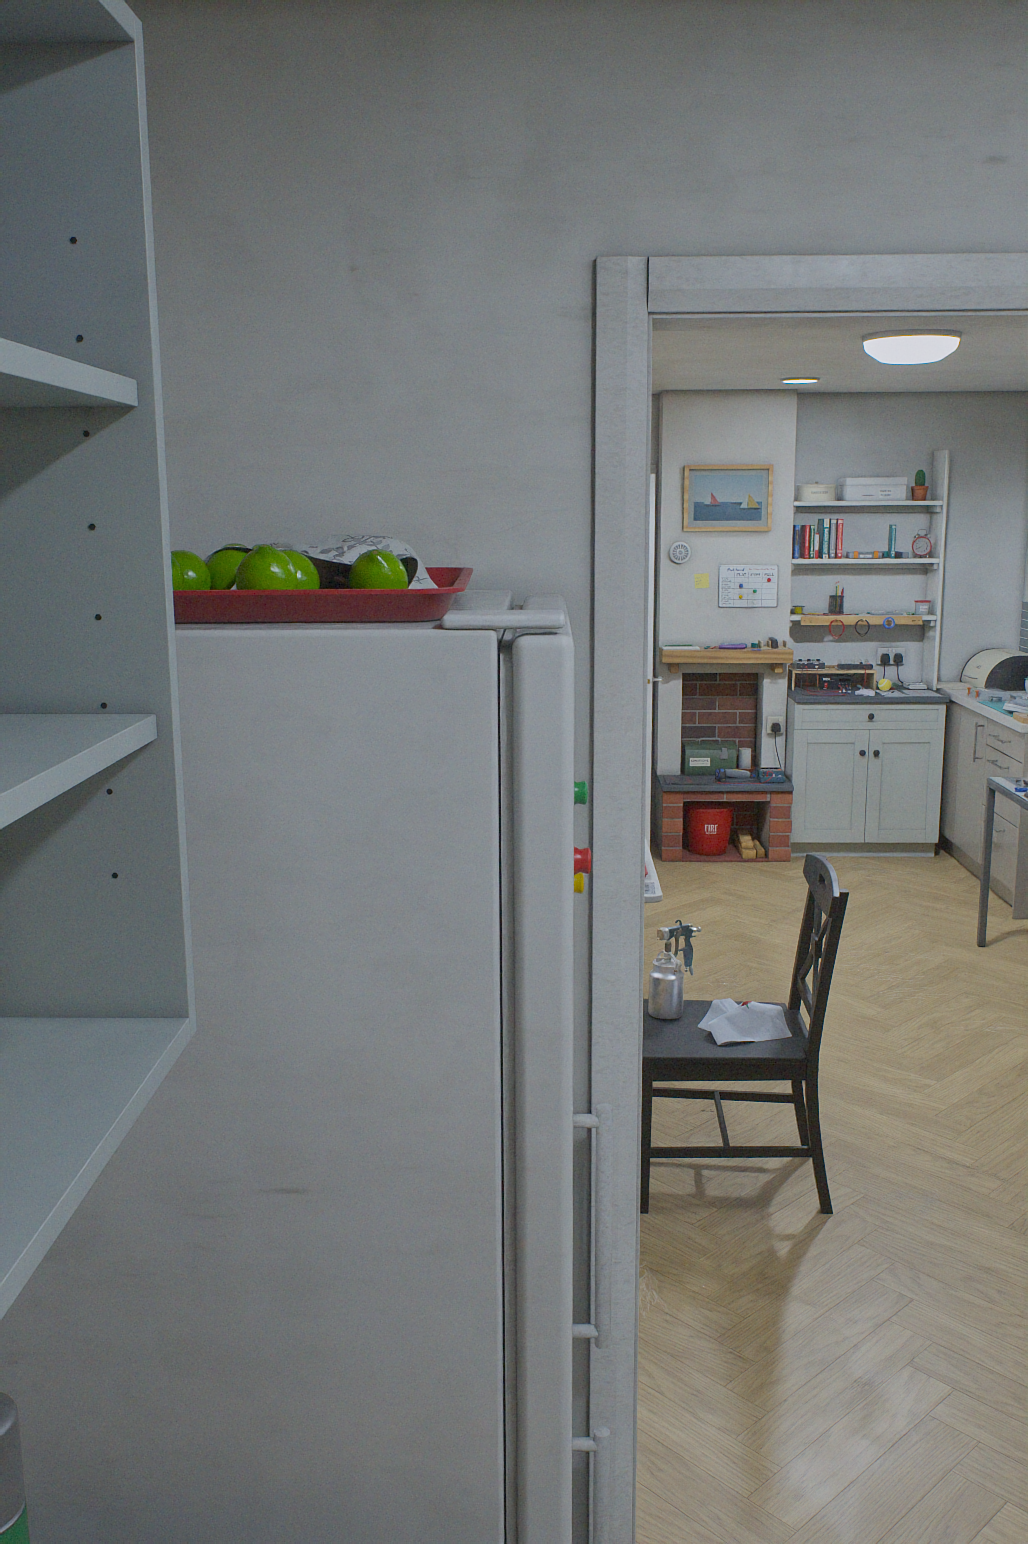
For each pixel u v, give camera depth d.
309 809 1.122
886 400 7.095
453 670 1.097
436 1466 1.240
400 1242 1.197
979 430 7.112
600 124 1.552
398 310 1.597
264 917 1.142
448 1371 1.221
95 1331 1.222
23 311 0.917
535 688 1.098
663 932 3.679
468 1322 1.211
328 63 1.546
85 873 0.994
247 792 1.121
